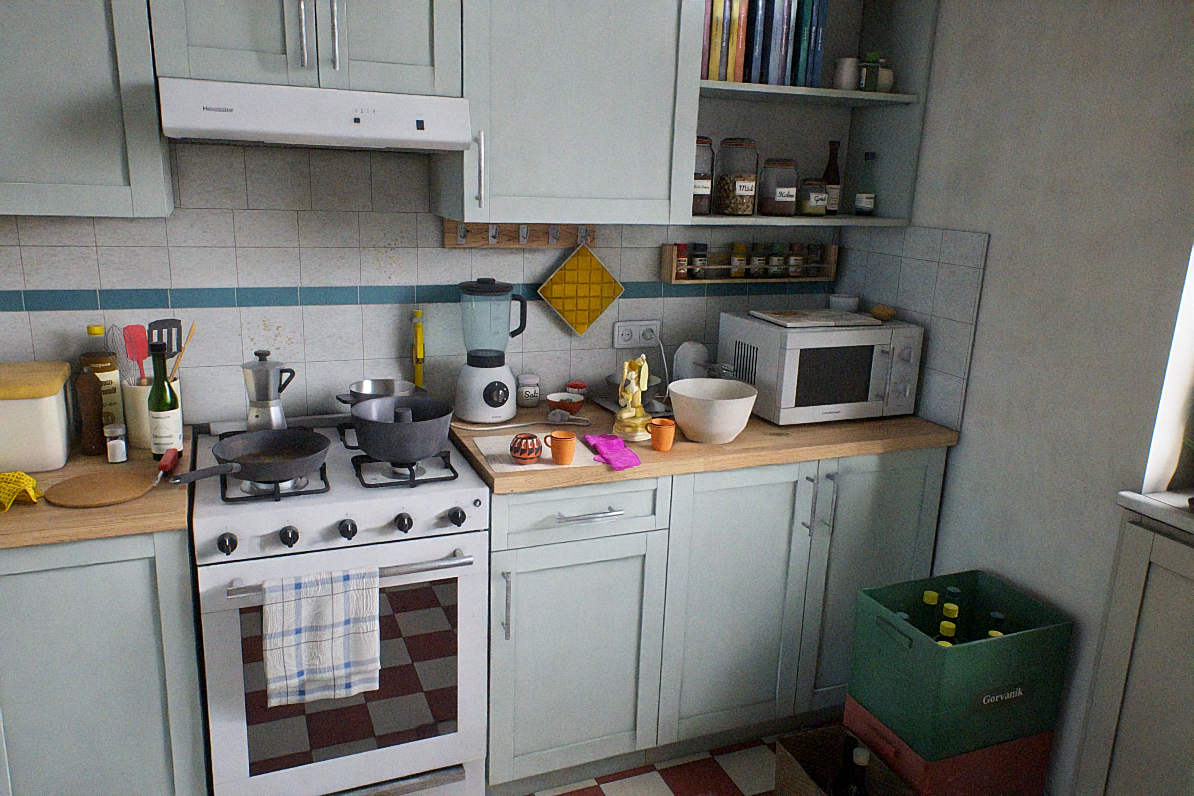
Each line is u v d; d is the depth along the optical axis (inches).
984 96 92.32
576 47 82.60
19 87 67.67
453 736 83.06
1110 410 81.44
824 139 109.72
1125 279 79.33
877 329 97.68
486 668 82.61
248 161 86.53
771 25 92.91
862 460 94.91
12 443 74.55
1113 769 82.39
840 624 99.98
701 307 109.45
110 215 71.59
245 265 88.70
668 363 109.64
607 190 87.17
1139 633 79.02
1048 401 87.40
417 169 92.65
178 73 70.96
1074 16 82.49
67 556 67.57
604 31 83.23
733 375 99.21
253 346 90.85
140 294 85.82
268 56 73.02
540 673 86.50
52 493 70.42
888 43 103.59
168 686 72.84
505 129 81.97
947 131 97.15
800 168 109.45
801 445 90.92
